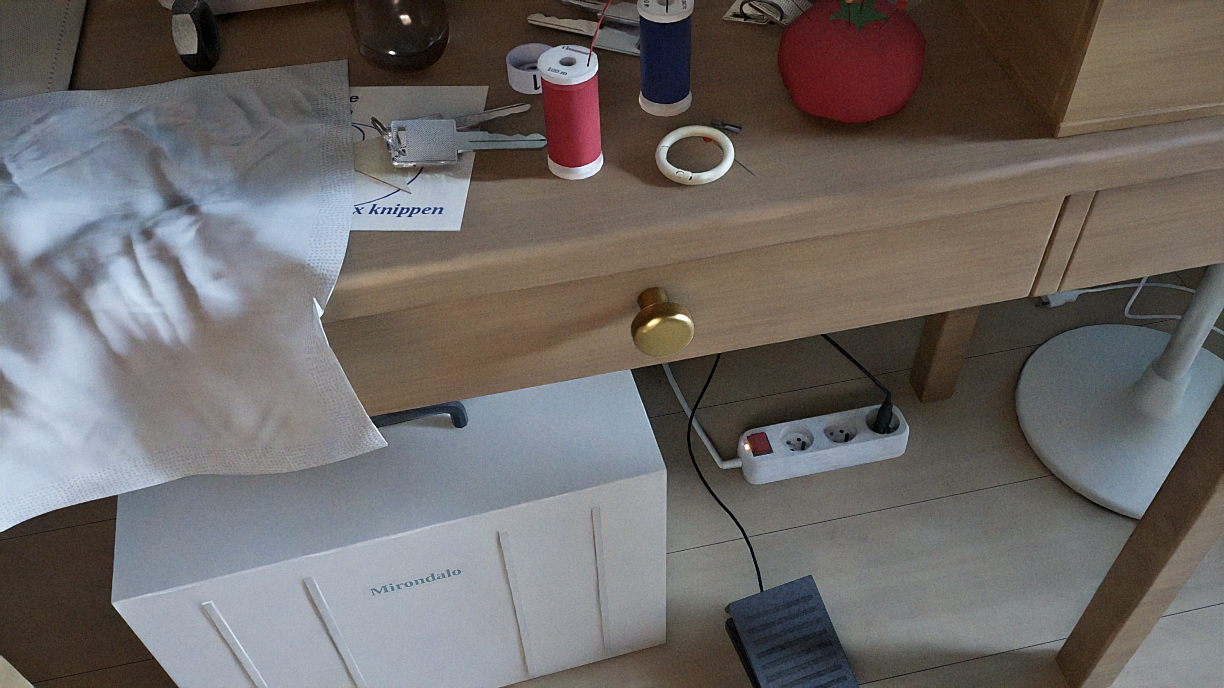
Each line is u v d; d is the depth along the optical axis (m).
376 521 0.851
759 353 1.376
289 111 0.503
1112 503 1.190
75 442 0.437
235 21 0.563
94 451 0.443
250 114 0.502
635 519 0.919
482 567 0.910
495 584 0.936
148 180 0.471
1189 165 0.481
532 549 0.910
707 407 1.319
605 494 0.879
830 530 1.195
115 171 0.478
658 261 0.455
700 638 1.112
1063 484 1.226
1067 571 1.151
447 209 0.453
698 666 1.091
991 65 0.513
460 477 0.877
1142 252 0.577
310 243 0.425
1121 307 1.410
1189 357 1.171
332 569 0.854
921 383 1.296
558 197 0.457
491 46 0.539
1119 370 1.289
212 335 0.425
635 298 0.517
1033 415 1.271
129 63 0.539
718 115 0.493
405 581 0.894
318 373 0.419
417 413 0.884
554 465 0.882
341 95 0.510
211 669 0.914
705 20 0.549
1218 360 1.320
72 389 0.423
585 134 0.450
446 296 0.444
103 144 0.491
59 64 0.532
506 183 0.465
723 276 0.519
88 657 1.120
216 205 0.444
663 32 0.462
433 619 0.951
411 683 1.027
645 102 0.496
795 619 1.064
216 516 0.859
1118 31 0.435
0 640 1.136
